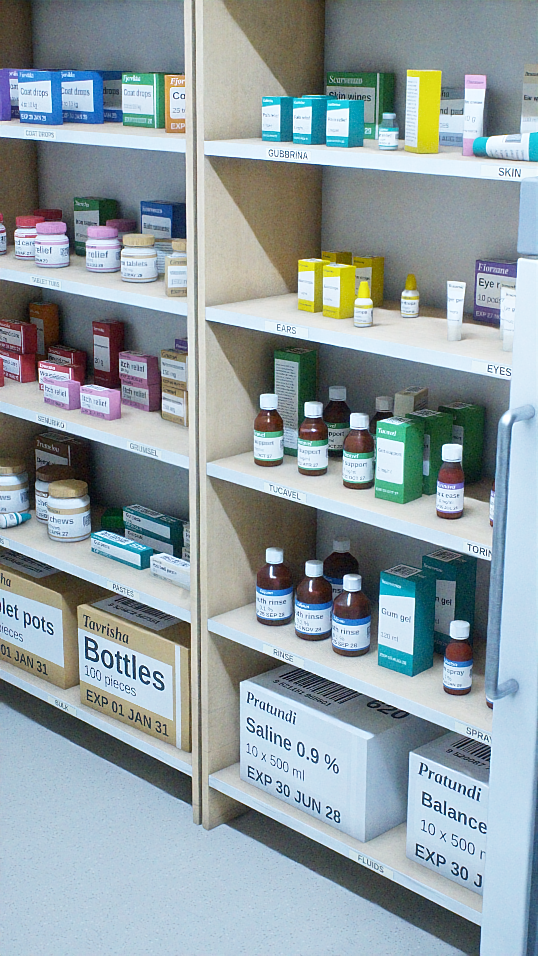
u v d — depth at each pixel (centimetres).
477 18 235.8
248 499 270.4
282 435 257.8
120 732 296.4
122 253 276.6
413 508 235.9
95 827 283.0
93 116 288.7
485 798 234.9
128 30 295.7
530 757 176.7
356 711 259.9
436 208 249.4
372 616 271.0
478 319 241.5
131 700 296.0
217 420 260.4
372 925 252.4
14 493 323.8
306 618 258.3
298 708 260.9
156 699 290.4
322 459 252.2
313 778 261.6
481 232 243.7
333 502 239.9
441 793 241.8
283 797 268.9
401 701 238.0
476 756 243.9
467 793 237.6
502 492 165.1
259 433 256.6
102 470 331.6
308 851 275.2
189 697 283.6
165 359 285.8
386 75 247.1
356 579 250.6
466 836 239.6
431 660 248.8
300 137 238.1
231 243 253.8
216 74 243.4
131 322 313.7
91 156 312.0
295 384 260.7
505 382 246.4
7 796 294.3
